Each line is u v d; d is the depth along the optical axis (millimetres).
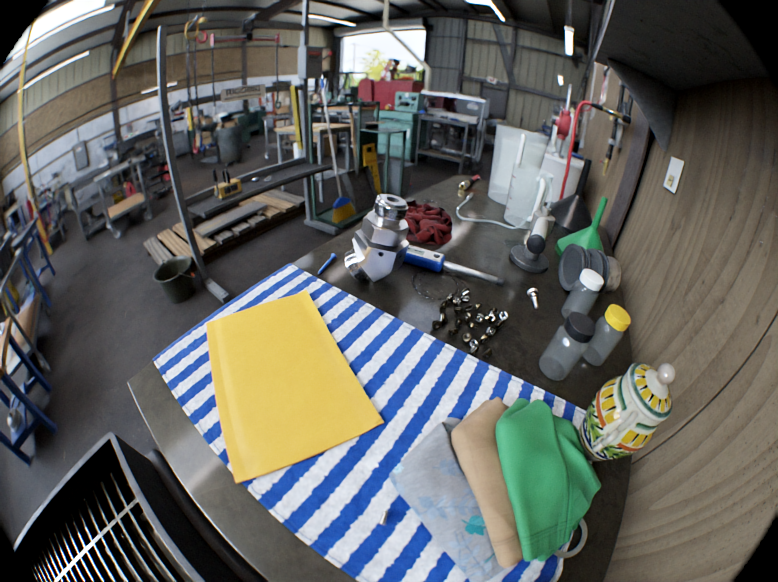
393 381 317
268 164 4533
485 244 587
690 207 276
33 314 995
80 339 1261
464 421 254
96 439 805
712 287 194
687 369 214
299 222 2624
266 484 214
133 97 4428
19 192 2109
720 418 113
